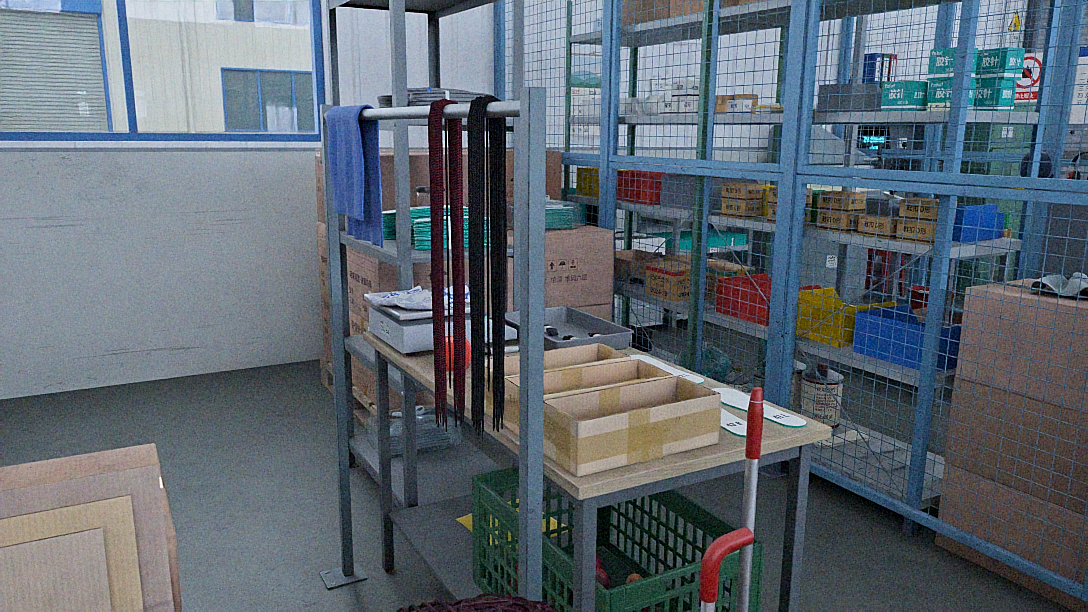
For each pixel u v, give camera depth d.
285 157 4.470
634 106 3.964
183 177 4.239
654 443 1.458
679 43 5.607
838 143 5.880
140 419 3.768
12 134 3.873
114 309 4.197
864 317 2.904
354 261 3.623
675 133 5.762
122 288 4.197
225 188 4.349
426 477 2.884
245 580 2.439
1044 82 2.633
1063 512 2.320
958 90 2.449
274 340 4.630
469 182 1.359
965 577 2.497
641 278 4.170
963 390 2.551
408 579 2.452
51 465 1.489
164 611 1.213
